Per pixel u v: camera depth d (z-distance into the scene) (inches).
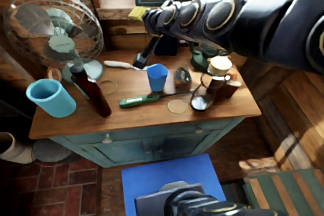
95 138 25.35
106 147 31.32
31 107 52.00
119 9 23.26
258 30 4.93
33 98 17.68
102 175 48.66
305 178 34.86
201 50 27.48
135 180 24.03
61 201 44.52
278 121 50.17
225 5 6.05
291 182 34.30
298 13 4.12
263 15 4.82
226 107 23.82
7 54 27.33
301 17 4.07
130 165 50.56
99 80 25.37
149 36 34.43
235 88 22.06
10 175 47.40
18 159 44.53
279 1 4.66
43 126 20.89
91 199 45.11
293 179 34.64
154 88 23.70
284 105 47.37
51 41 16.96
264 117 55.81
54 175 47.96
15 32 29.46
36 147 42.25
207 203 10.33
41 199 44.54
